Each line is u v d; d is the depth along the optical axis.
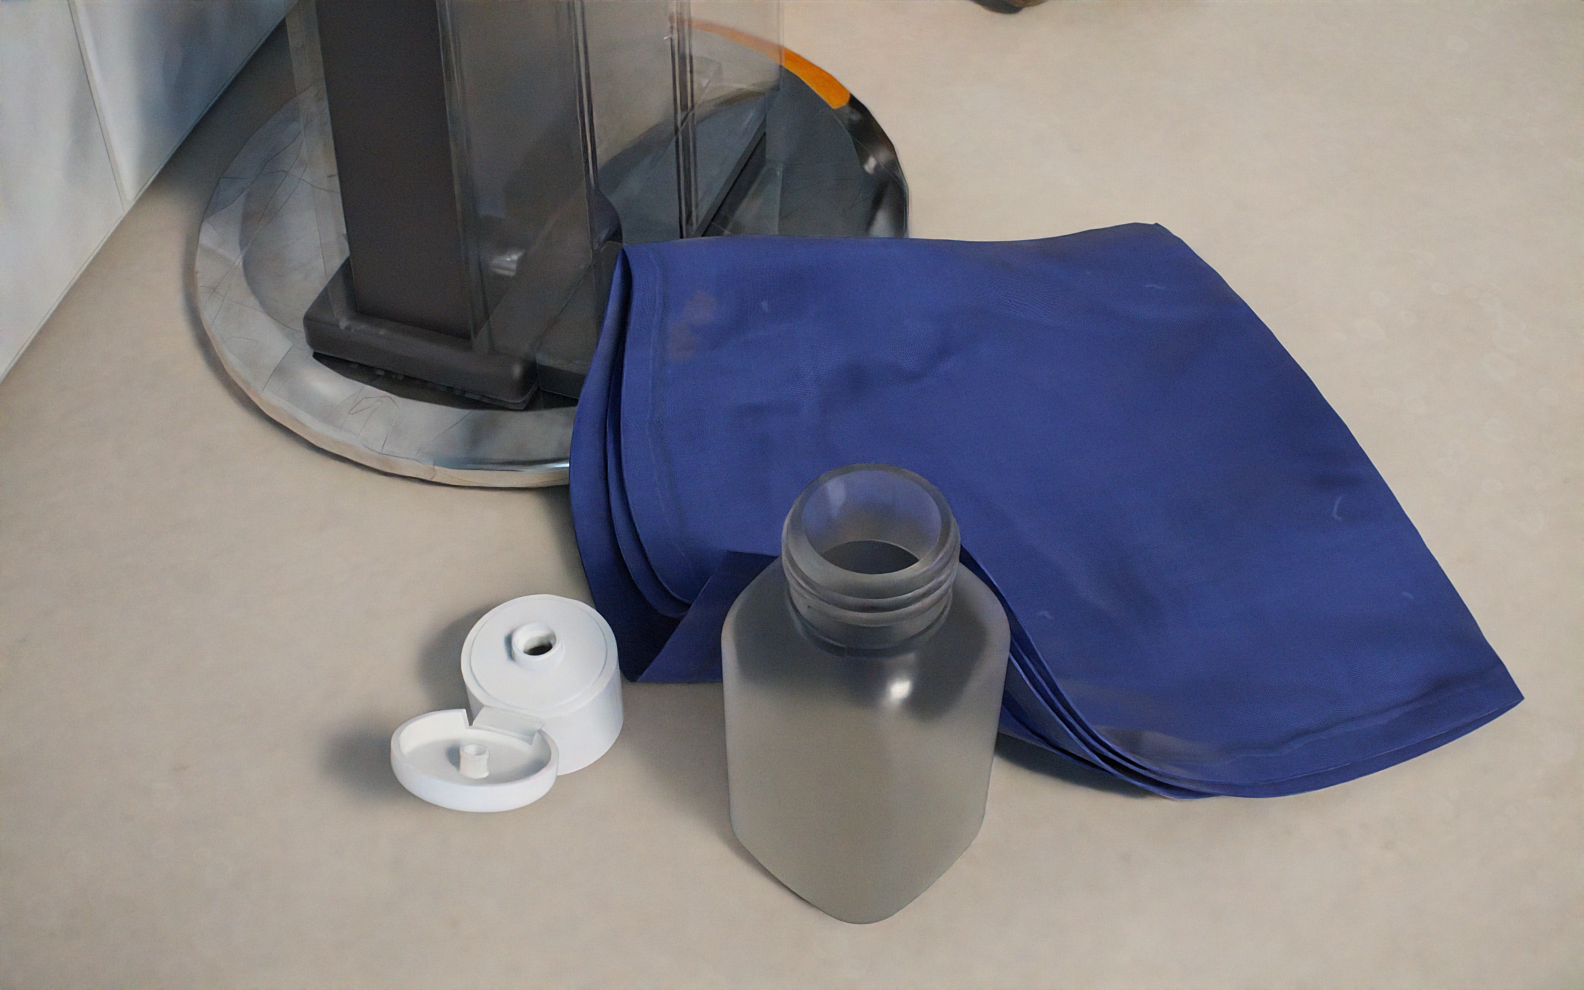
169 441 0.361
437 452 0.345
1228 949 0.288
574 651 0.305
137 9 0.388
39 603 0.333
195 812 0.303
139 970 0.282
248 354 0.362
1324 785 0.303
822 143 0.402
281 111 0.416
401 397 0.350
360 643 0.328
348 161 0.326
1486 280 0.396
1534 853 0.298
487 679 0.301
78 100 0.374
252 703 0.319
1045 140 0.426
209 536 0.345
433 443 0.345
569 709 0.299
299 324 0.363
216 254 0.381
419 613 0.333
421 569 0.340
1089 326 0.376
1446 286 0.395
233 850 0.299
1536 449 0.362
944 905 0.294
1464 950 0.286
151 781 0.307
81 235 0.387
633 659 0.322
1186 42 0.455
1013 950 0.288
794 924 0.291
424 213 0.328
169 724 0.315
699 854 0.300
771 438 0.349
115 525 0.346
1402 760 0.308
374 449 0.347
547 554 0.342
